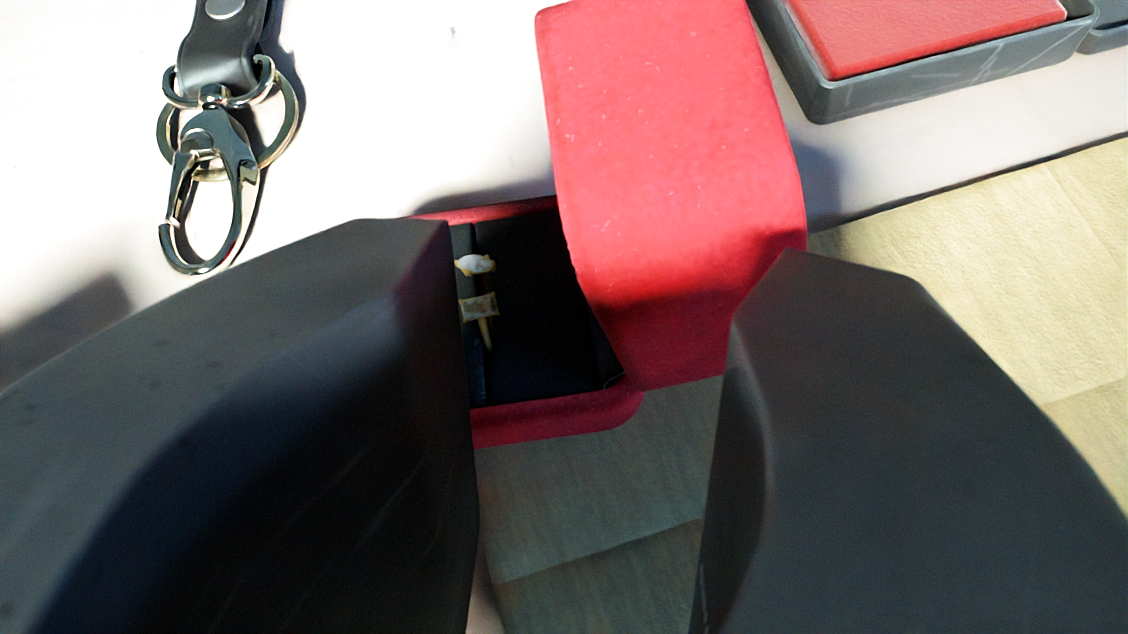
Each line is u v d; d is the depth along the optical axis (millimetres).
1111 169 185
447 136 209
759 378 63
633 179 103
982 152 195
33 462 52
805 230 103
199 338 67
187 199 205
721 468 77
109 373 61
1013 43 191
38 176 212
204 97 205
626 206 102
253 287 77
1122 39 202
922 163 195
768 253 104
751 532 59
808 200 192
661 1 114
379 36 226
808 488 51
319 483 74
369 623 89
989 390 64
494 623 154
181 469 56
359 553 84
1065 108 199
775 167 99
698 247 103
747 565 59
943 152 196
